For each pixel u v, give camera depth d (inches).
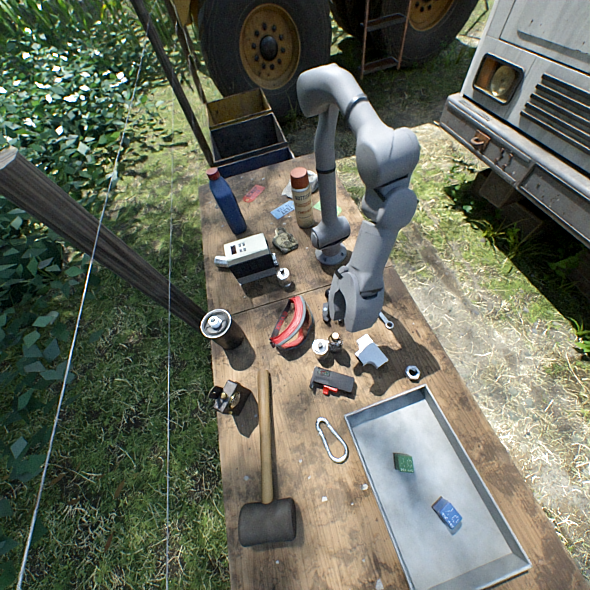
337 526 18.96
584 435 45.20
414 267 67.97
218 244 36.23
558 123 46.12
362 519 18.97
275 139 82.43
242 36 92.30
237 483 21.20
